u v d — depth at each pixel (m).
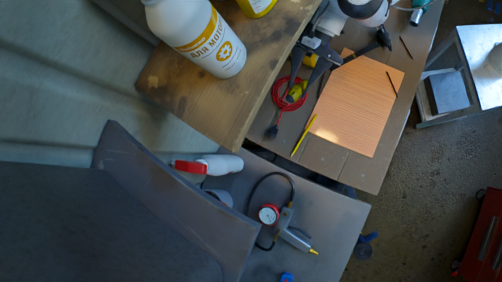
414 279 1.256
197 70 0.294
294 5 0.356
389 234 1.357
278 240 0.575
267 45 0.326
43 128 0.116
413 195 1.474
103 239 0.101
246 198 0.602
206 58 0.228
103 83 0.209
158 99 0.268
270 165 0.652
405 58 0.825
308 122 0.695
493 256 0.995
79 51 0.157
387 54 0.819
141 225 0.160
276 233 0.526
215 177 0.604
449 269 1.307
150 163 0.220
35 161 0.104
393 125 0.738
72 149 0.165
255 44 0.323
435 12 0.919
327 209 0.636
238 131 0.279
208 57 0.229
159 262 0.130
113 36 0.207
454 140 1.652
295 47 0.567
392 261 1.290
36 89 0.105
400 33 0.857
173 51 0.296
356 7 0.437
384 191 1.457
